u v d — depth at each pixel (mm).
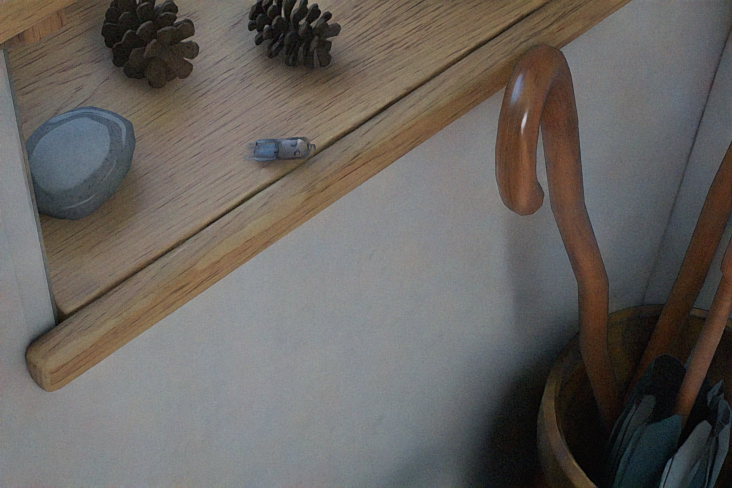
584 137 1208
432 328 1236
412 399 1303
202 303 951
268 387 1093
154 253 876
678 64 1249
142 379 958
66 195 858
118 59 945
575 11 1009
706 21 1234
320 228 998
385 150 939
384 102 953
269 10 946
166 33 917
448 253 1165
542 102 947
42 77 951
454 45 984
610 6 1033
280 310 1031
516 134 940
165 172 911
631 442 1259
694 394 1227
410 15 998
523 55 972
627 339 1450
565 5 1010
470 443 1487
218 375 1027
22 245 786
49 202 859
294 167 921
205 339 983
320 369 1135
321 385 1154
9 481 922
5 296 801
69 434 938
